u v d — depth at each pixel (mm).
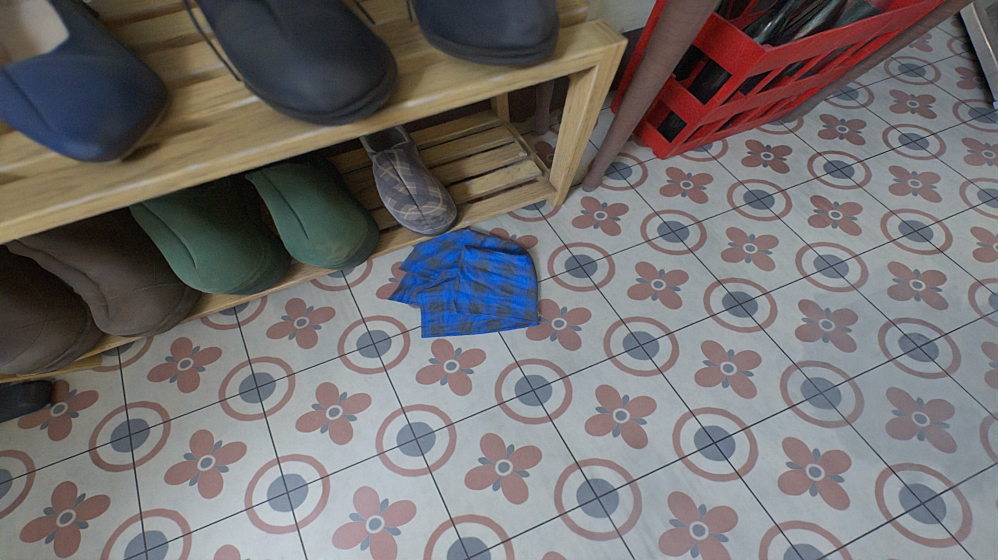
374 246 359
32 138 133
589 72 198
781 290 413
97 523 336
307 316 414
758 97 380
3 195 146
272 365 392
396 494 340
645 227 451
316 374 387
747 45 289
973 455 341
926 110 520
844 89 541
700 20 185
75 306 332
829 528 321
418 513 333
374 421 366
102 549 328
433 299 411
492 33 143
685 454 348
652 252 437
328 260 307
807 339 390
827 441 349
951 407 359
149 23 190
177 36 186
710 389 371
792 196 465
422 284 419
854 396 365
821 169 481
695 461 345
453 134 439
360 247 333
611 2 366
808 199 463
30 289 314
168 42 187
